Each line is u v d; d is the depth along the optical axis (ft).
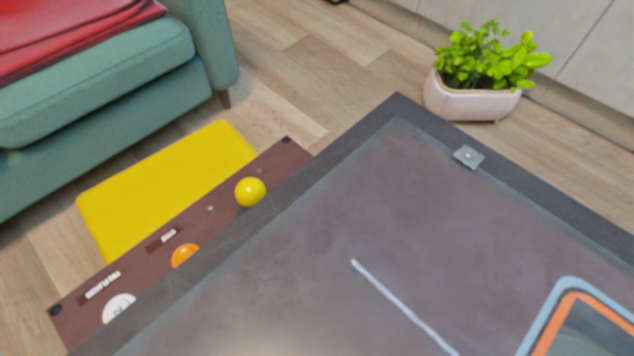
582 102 4.073
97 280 1.197
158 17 3.035
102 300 1.158
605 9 3.248
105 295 1.168
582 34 3.495
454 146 1.322
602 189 3.684
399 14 5.178
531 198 1.191
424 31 5.042
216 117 4.247
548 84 4.229
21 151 2.708
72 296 1.165
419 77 4.704
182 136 4.067
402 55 4.978
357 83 4.624
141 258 1.243
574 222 1.139
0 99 2.436
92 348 0.915
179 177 1.961
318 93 4.505
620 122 3.911
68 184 3.672
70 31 2.738
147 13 2.946
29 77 2.546
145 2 2.905
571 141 4.067
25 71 2.519
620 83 3.511
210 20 3.117
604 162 3.892
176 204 1.861
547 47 3.799
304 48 5.055
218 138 2.129
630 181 3.746
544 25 3.692
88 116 2.931
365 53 4.995
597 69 3.583
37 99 2.499
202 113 4.284
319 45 5.099
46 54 2.572
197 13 3.012
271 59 4.900
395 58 4.937
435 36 4.961
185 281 1.019
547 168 3.839
